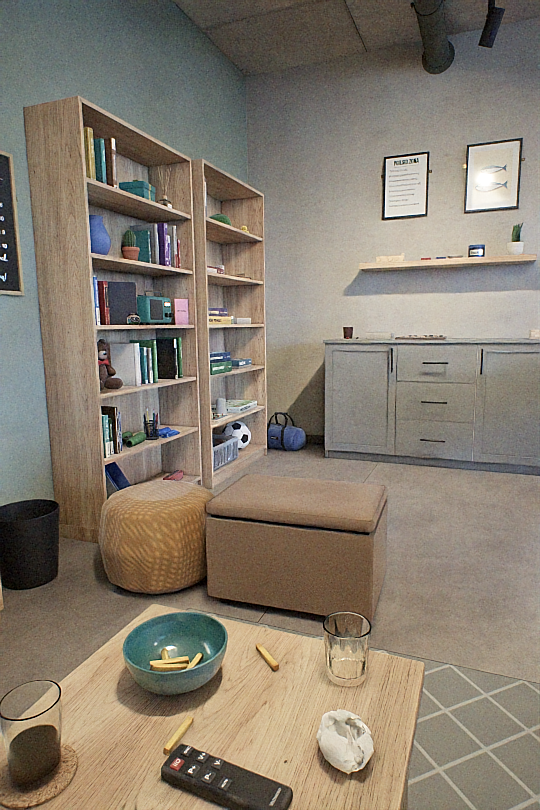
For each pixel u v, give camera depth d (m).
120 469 2.673
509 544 2.412
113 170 2.428
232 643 0.967
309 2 3.286
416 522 2.690
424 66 3.762
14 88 2.219
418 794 1.131
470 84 3.676
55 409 2.444
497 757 1.225
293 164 4.216
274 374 4.547
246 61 4.007
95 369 2.324
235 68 4.079
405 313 4.067
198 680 0.801
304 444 4.238
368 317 4.176
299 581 1.781
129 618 1.835
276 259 4.386
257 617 1.832
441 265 3.755
